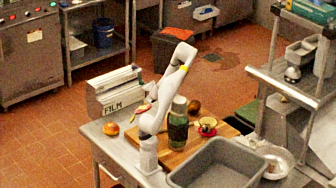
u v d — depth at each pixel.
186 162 2.479
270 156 2.776
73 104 4.812
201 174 2.640
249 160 2.587
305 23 2.361
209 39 6.151
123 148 2.818
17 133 4.368
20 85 4.519
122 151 2.795
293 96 2.552
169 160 2.681
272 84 2.641
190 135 2.880
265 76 2.682
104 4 5.737
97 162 2.959
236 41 6.140
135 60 5.615
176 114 2.619
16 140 4.279
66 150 4.207
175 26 5.600
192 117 3.035
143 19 5.905
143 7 5.274
